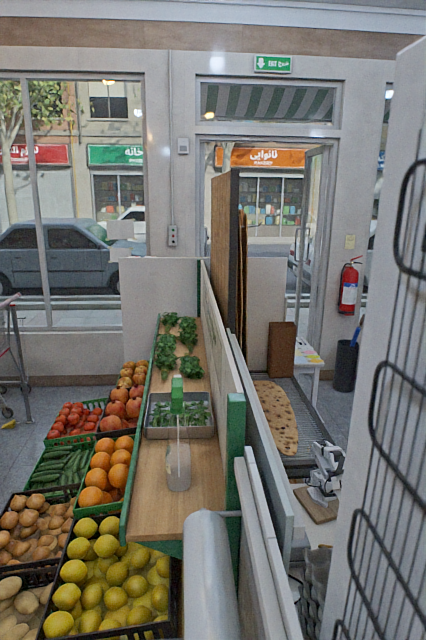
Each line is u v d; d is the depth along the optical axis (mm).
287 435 1689
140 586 1007
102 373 3926
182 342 1762
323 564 945
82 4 2988
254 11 3090
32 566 1247
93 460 1381
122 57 3128
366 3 3063
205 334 1706
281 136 3434
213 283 1914
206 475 962
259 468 738
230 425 695
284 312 2264
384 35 3218
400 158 321
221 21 3094
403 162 316
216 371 1145
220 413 1043
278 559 477
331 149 3551
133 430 1540
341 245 3723
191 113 3290
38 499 1513
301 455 1571
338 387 3894
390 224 338
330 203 3637
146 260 2118
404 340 319
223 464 977
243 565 724
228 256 1282
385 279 348
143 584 1013
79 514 1199
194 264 2144
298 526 552
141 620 924
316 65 3250
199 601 516
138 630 865
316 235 3838
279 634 412
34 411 3482
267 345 2318
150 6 3027
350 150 3473
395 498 334
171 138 3316
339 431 3251
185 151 3347
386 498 349
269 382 2156
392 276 337
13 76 3167
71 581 1001
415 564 304
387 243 344
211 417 1167
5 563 1330
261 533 539
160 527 809
